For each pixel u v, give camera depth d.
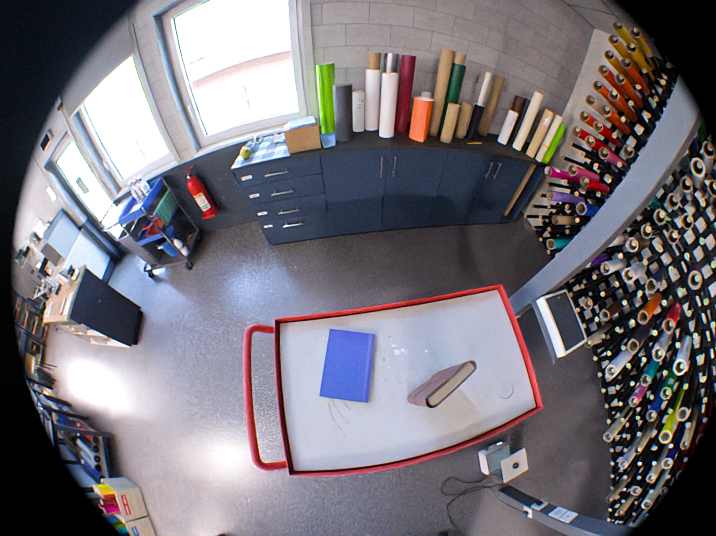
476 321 0.739
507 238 2.178
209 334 1.467
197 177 1.397
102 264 1.453
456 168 1.485
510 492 0.796
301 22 0.706
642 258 0.859
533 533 0.537
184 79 0.717
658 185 0.197
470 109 1.202
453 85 1.036
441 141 1.354
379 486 0.984
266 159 1.150
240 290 1.706
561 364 1.420
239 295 1.680
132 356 1.189
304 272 1.834
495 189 1.718
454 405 0.583
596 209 1.072
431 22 0.754
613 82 0.433
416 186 1.605
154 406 1.012
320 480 0.985
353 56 0.978
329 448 0.502
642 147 0.596
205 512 0.601
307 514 0.811
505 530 0.643
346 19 0.714
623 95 0.476
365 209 1.738
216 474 0.856
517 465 0.784
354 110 1.217
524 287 0.890
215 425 1.084
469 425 0.544
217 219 1.956
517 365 0.646
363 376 0.622
